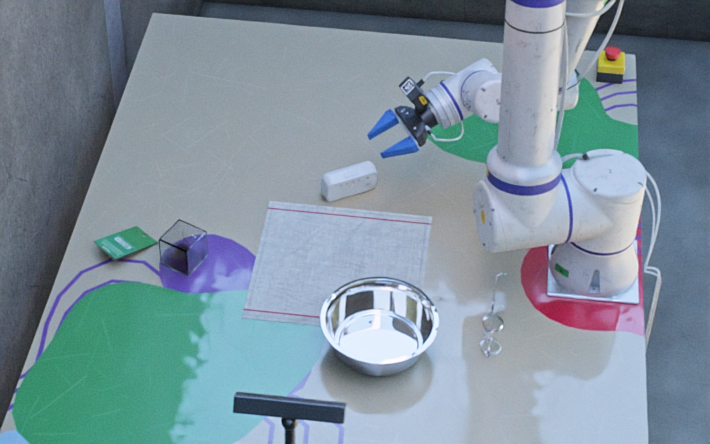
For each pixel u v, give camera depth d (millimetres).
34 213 3446
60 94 3582
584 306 3396
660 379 4187
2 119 3140
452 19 5379
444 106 3524
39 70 3385
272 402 2320
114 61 4112
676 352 4262
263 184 3662
